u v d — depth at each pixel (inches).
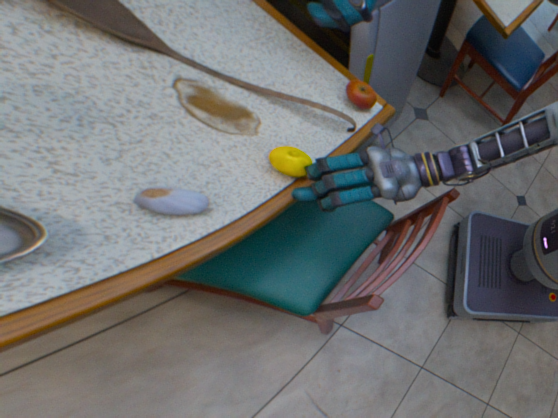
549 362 76.64
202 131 30.08
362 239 43.19
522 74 72.01
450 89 83.40
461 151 30.51
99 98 28.81
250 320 50.34
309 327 53.12
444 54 83.80
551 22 118.79
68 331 46.02
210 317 49.01
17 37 28.80
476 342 67.69
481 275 60.38
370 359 56.27
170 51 31.04
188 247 27.45
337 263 40.76
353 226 42.98
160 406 46.40
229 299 50.08
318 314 39.14
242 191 29.71
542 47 111.64
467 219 62.70
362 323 57.07
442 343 63.70
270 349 50.46
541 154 96.24
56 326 25.39
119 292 25.97
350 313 32.74
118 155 28.00
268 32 35.16
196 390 47.34
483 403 65.03
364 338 56.62
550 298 68.19
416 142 73.32
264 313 51.13
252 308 50.74
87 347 46.03
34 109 27.74
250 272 36.59
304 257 39.10
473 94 77.05
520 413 68.92
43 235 25.03
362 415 53.81
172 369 47.11
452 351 64.37
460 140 80.50
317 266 39.51
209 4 33.79
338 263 40.82
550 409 73.27
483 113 87.54
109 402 45.64
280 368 50.45
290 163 29.53
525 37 76.15
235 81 32.03
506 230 66.79
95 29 30.22
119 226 26.83
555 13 121.78
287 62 35.00
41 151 27.14
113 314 46.94
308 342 52.58
